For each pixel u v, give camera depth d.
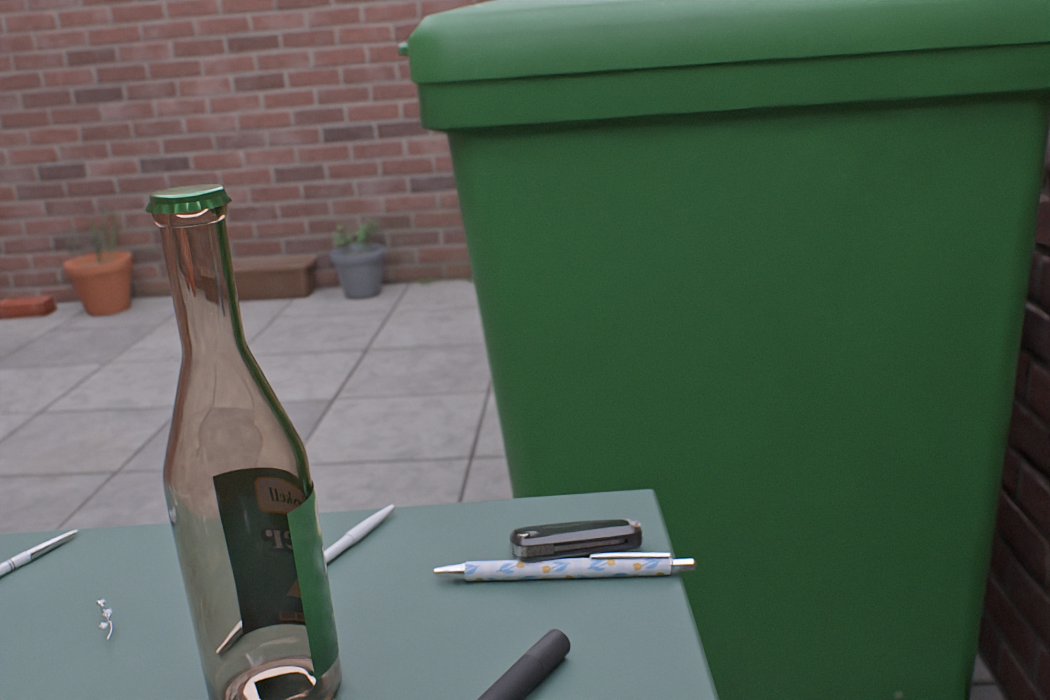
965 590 1.093
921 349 0.992
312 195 4.064
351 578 0.537
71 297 4.266
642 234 0.954
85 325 3.889
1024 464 1.373
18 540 0.607
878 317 0.980
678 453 1.038
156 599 0.530
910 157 0.923
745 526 1.068
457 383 2.943
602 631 0.475
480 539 0.569
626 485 1.052
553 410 1.022
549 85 0.892
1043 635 1.330
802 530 1.069
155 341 3.596
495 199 0.944
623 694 0.429
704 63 0.883
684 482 1.050
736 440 1.031
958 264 0.959
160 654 0.481
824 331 0.986
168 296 4.235
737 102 0.894
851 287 0.969
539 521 0.584
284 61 3.897
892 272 0.963
